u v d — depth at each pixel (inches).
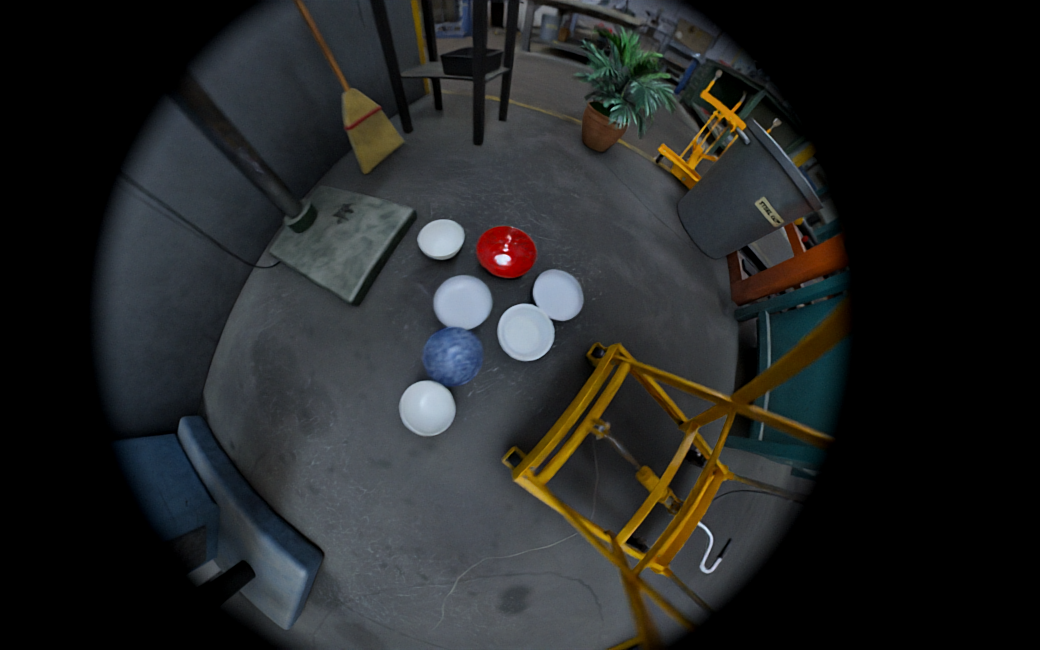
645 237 27.45
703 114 42.53
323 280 23.24
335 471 19.49
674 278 25.60
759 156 9.44
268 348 23.38
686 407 20.55
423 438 20.89
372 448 20.47
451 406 20.32
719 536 12.87
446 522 18.14
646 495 17.75
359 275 23.26
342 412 21.47
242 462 18.58
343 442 20.53
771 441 10.51
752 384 6.18
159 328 12.27
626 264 26.06
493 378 22.52
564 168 31.11
